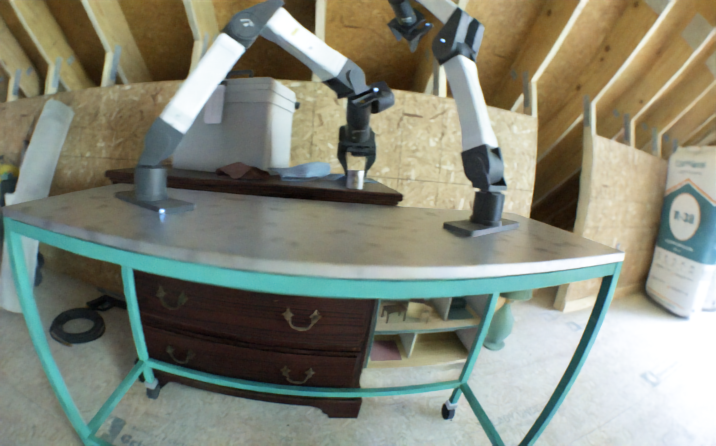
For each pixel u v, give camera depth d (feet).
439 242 1.284
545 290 5.731
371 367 3.620
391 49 5.024
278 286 0.987
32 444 1.095
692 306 2.211
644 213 4.224
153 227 1.156
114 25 4.118
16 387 1.620
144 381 2.682
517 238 1.364
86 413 1.849
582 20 3.250
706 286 2.018
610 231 4.309
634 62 3.395
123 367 2.837
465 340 3.988
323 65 1.902
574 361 1.092
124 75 4.854
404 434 2.326
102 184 4.476
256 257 0.976
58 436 1.370
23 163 3.348
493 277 0.984
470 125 1.653
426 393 2.997
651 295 3.710
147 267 0.989
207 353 2.586
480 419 1.835
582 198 4.450
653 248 4.310
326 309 2.488
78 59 5.118
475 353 2.356
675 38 2.227
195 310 2.531
